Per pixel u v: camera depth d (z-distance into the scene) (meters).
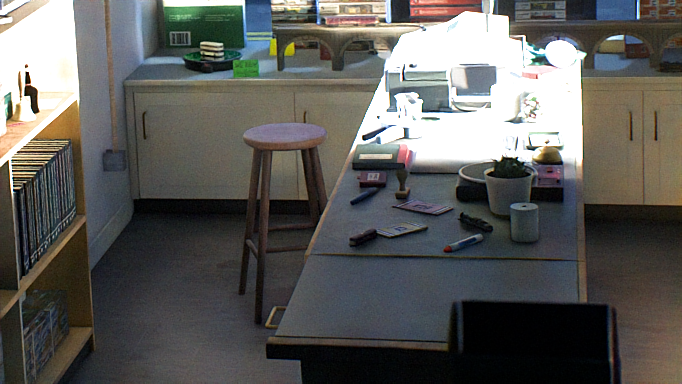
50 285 6.382
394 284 4.120
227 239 7.584
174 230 7.753
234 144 7.829
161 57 8.306
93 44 7.398
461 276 4.151
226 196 7.890
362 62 7.939
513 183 4.527
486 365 1.942
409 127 5.389
